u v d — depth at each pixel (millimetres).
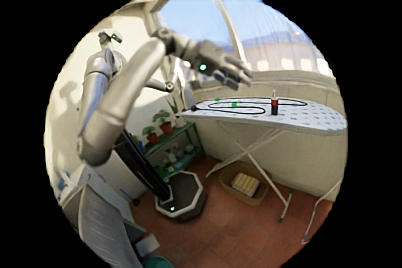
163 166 1484
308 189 598
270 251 400
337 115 181
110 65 248
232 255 500
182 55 198
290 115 314
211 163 1455
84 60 512
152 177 715
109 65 243
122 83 156
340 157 268
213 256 534
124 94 164
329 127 178
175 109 1206
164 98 1277
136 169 627
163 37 154
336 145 297
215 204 947
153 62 172
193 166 1517
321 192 468
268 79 537
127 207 1035
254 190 839
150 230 838
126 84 160
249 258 427
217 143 1291
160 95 1231
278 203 712
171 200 851
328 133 178
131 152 583
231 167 1129
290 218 543
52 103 350
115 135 189
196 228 789
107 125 161
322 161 431
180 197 858
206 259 522
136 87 176
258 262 361
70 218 278
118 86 154
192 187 916
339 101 188
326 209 324
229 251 538
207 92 946
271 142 742
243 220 727
